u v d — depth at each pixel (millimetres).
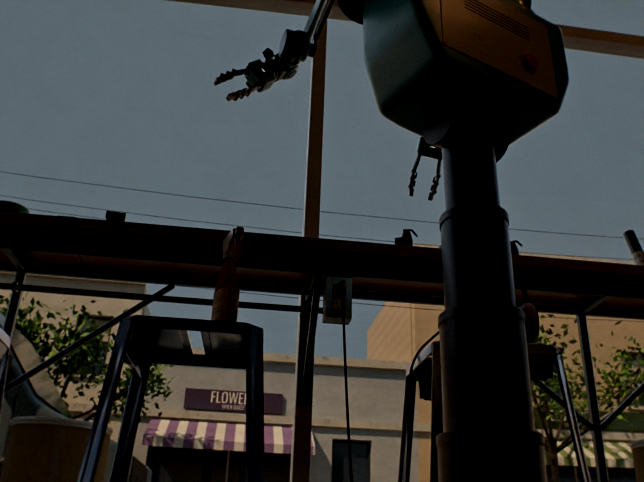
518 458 915
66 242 1689
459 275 1073
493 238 1087
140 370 1596
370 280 1916
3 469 3517
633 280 1855
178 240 1708
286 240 1723
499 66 1189
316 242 1732
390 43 1204
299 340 1992
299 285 1971
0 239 1669
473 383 977
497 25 1238
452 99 1213
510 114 1248
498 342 997
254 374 1360
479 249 1076
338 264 1762
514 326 1019
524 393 979
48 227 1662
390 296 1989
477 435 931
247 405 1314
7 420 5288
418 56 1155
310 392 1921
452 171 1175
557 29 1353
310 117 2352
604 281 1845
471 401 968
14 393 5386
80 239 1698
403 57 1184
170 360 1654
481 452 921
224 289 1553
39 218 1660
